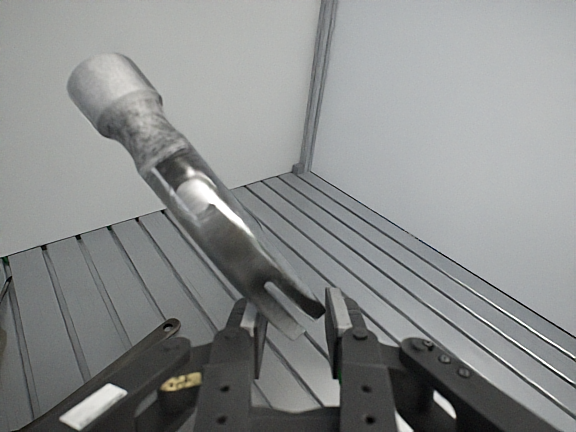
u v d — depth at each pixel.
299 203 0.864
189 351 0.099
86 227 0.667
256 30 0.693
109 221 0.694
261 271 0.107
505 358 0.543
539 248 0.598
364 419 0.068
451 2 0.582
